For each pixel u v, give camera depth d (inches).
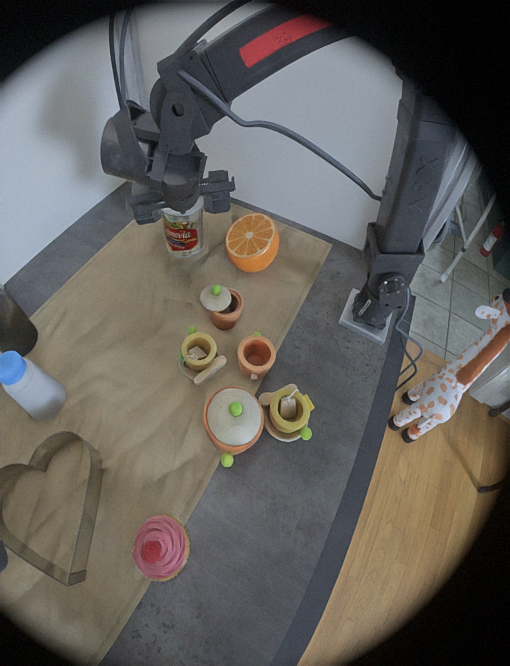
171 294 20.26
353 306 18.98
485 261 73.71
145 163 11.72
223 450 13.04
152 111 10.05
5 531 12.46
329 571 12.17
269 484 14.10
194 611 11.43
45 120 18.13
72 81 18.22
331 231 22.92
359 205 20.09
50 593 11.55
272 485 14.08
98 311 19.58
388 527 42.37
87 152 22.52
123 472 14.41
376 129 15.95
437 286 68.10
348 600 37.56
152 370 17.29
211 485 14.12
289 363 17.47
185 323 19.00
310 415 15.84
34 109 17.00
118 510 13.51
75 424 15.66
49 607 11.22
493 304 36.04
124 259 22.10
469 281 69.32
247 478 14.26
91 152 22.85
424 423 41.50
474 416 50.88
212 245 22.76
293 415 14.94
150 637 10.87
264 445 15.07
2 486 13.41
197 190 14.70
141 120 11.28
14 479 14.05
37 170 19.51
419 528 41.86
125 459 14.73
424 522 42.25
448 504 43.27
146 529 11.38
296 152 20.00
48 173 20.40
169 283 20.79
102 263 21.92
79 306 19.83
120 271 21.46
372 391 16.47
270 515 13.39
